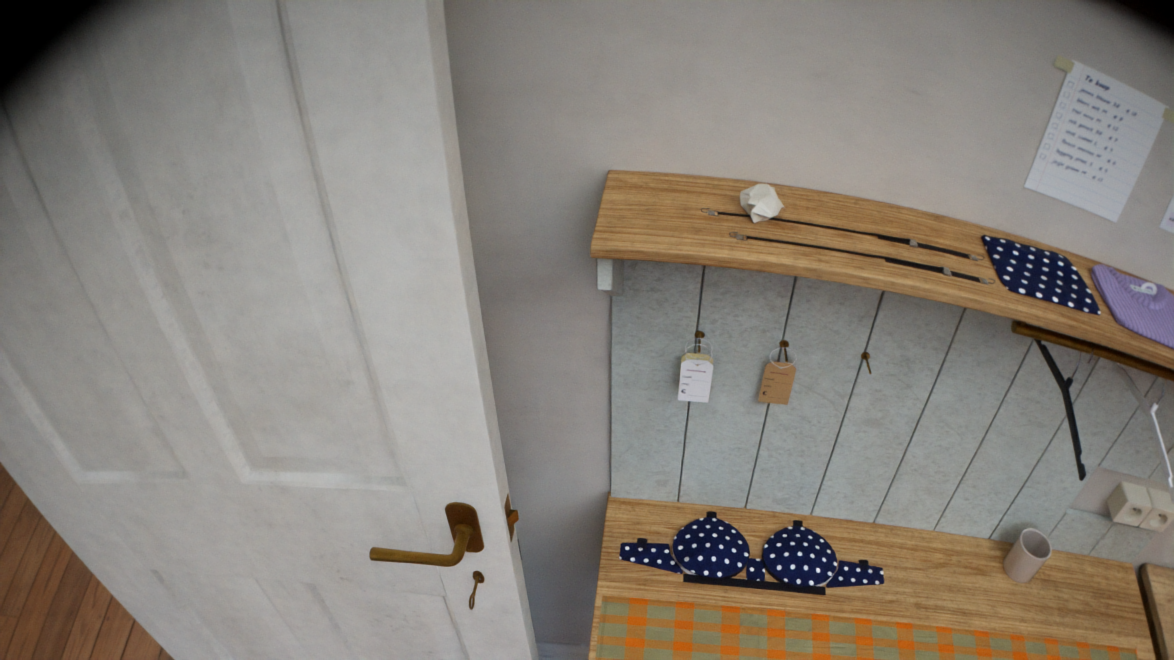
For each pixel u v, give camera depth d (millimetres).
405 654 1399
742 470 1285
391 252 606
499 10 593
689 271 923
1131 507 1163
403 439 850
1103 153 631
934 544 1358
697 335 1023
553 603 1779
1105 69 523
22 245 544
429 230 583
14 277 584
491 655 1346
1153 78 504
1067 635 1280
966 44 559
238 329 699
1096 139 617
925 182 752
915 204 785
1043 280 729
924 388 1056
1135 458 1091
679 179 789
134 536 1098
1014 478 1202
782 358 1046
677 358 1069
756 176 789
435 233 586
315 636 1366
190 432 853
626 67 664
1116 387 963
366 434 858
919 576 1326
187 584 1245
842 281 722
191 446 879
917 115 667
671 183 783
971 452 1164
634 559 1325
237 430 863
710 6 579
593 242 719
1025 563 1275
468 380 756
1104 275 747
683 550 1316
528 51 646
